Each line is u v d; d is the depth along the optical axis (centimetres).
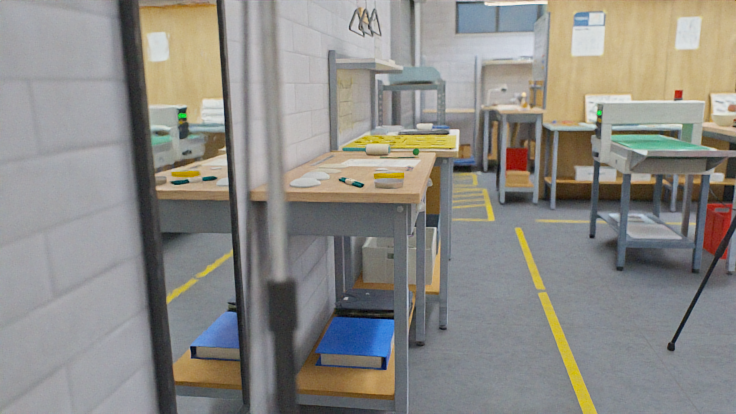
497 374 241.7
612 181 565.1
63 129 89.2
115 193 102.9
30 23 82.0
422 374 242.6
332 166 211.7
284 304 64.1
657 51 565.0
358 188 169.2
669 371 242.2
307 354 238.2
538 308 312.3
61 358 89.8
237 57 157.9
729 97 559.6
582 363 250.2
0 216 77.3
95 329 98.1
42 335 85.5
